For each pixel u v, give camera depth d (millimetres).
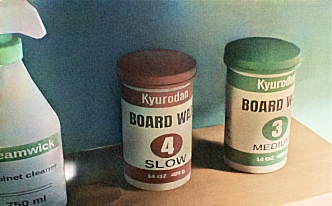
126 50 894
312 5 967
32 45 845
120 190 851
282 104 840
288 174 880
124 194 843
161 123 803
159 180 840
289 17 962
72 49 866
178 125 812
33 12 699
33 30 708
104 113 925
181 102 800
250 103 835
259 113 839
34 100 736
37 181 768
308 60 1008
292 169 890
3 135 730
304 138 958
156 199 834
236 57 815
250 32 950
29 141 742
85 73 888
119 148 936
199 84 958
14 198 767
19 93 722
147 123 804
